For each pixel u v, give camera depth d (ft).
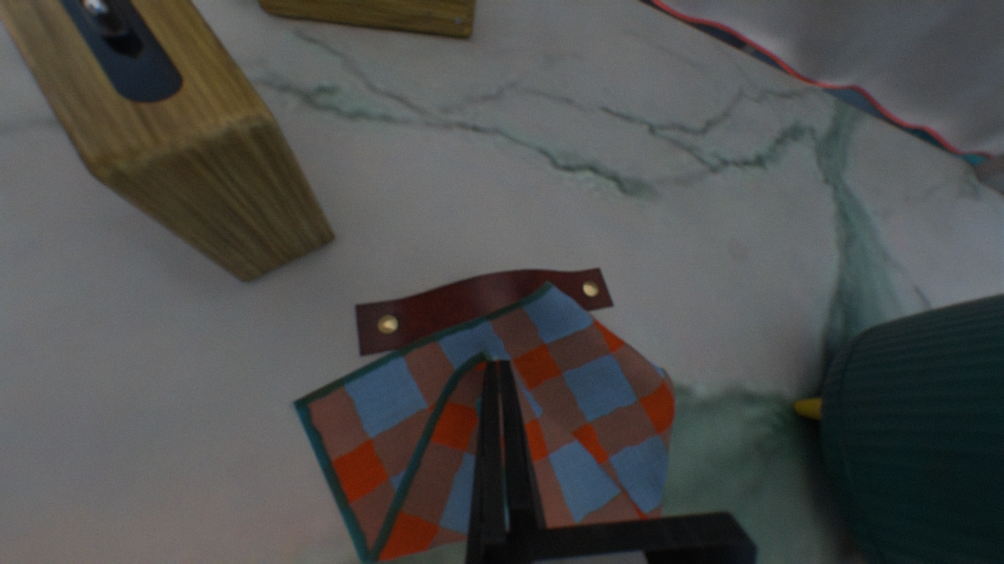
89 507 0.461
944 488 0.480
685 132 1.020
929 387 0.533
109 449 0.486
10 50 0.662
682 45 1.187
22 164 0.594
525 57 0.984
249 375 0.556
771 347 0.805
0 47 0.660
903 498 0.521
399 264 0.679
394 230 0.702
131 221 0.600
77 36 0.363
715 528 0.240
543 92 0.948
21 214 0.567
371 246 0.679
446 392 0.562
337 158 0.733
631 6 1.205
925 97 1.228
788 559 0.638
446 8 0.866
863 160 1.176
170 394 0.524
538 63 0.987
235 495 0.498
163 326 0.554
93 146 0.326
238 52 0.775
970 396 0.485
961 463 0.470
